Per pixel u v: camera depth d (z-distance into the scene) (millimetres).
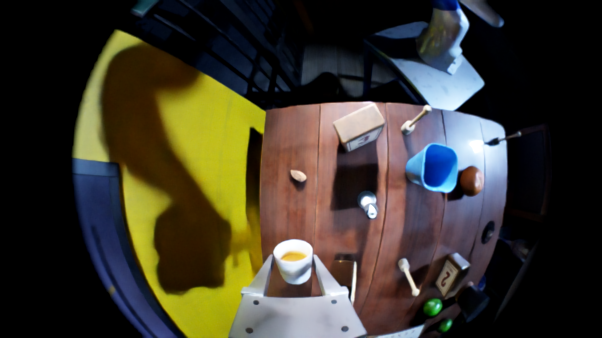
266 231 329
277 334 58
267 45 572
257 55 1364
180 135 221
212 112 298
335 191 289
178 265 180
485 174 183
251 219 463
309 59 1162
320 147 303
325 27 1142
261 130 512
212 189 314
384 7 945
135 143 121
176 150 215
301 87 1093
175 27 145
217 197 329
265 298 102
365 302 248
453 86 283
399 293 226
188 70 201
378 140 271
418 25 306
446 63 255
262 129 518
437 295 187
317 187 302
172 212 200
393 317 216
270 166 333
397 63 343
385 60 376
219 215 331
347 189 283
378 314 231
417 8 799
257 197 501
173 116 197
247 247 429
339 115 295
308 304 99
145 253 112
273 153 333
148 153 152
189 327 109
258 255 483
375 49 374
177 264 179
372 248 260
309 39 1182
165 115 178
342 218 282
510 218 428
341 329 65
